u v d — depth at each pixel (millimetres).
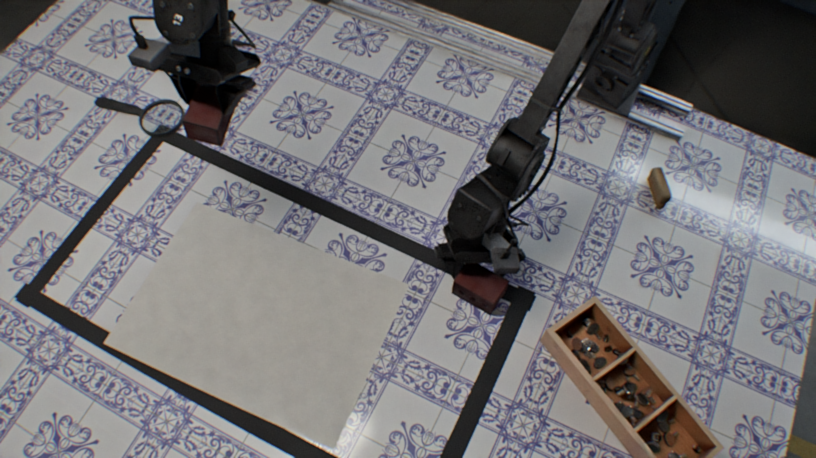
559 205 1145
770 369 998
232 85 806
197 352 994
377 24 1352
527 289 1061
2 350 984
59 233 1093
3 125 1211
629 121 1242
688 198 1160
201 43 777
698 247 1108
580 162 1193
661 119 1252
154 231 1100
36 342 993
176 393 961
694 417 908
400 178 1166
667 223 1132
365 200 1141
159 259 1073
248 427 939
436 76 1291
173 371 977
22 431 922
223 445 924
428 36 1320
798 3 2221
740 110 2193
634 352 965
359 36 1344
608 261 1091
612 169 1187
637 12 1019
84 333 1003
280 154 1187
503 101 1263
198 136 864
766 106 2208
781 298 1062
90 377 968
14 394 949
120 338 1001
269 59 1306
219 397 959
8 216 1108
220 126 844
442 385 978
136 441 922
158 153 1183
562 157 1198
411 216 1126
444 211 1133
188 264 1069
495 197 901
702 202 1156
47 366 974
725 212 1146
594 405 955
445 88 1276
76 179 1150
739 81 2264
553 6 2427
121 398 954
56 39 1331
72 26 1351
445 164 1183
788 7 2488
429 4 2413
